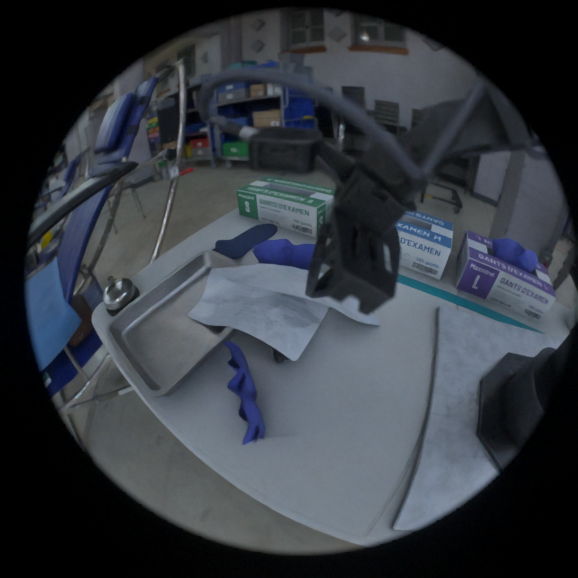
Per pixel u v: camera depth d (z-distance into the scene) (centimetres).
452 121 9.4
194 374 30.5
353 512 16.6
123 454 67.6
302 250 42.6
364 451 22.6
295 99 259.6
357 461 21.7
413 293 41.8
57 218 29.4
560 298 132.5
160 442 77.7
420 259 44.3
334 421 25.9
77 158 132.3
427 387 28.2
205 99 10.0
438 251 41.1
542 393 15.3
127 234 218.9
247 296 38.1
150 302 38.5
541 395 15.1
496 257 39.0
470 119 9.9
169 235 208.2
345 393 28.8
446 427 22.5
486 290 38.5
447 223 47.0
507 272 34.3
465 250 41.9
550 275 158.1
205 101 10.4
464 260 40.7
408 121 328.8
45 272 67.8
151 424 83.6
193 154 380.7
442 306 39.1
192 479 67.0
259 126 292.7
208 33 276.6
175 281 42.3
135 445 73.3
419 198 267.6
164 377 29.2
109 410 83.6
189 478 67.1
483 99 8.5
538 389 15.9
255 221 62.3
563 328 30.7
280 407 27.5
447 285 43.2
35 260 115.1
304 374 31.0
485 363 28.5
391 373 30.5
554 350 19.0
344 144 405.6
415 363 31.3
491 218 243.8
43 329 44.3
